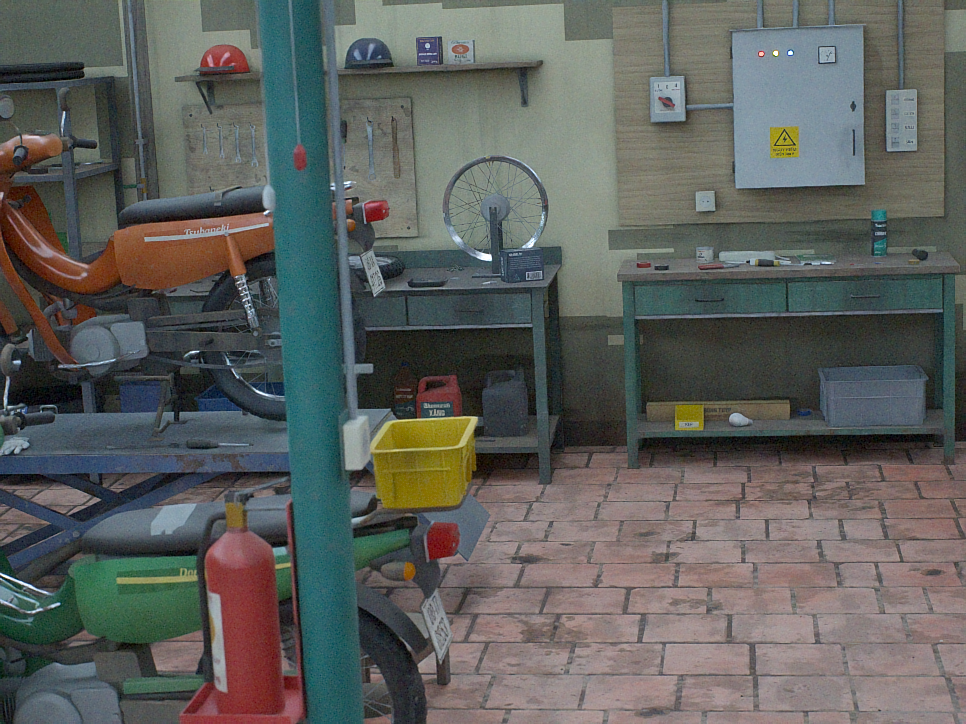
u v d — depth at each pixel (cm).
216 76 779.8
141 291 597.0
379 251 805.5
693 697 508.8
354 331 591.3
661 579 616.4
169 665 554.2
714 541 657.8
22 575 625.5
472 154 795.1
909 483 724.5
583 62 780.9
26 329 823.7
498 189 796.5
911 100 760.4
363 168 801.2
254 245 583.3
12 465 586.9
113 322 599.9
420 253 802.3
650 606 588.9
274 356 593.3
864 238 778.8
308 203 322.5
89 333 593.3
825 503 701.2
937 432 748.7
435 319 743.3
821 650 541.2
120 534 416.2
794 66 745.8
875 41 760.8
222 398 777.0
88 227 825.7
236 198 578.3
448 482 399.8
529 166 792.7
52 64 762.6
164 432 609.3
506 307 738.3
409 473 400.0
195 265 586.7
